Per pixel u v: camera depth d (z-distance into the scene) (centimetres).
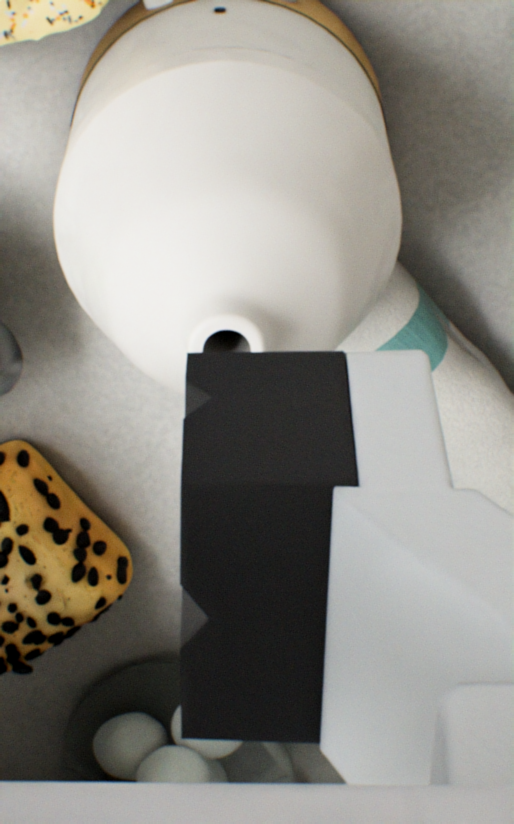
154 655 77.5
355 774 9.7
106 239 52.0
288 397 9.9
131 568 73.1
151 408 70.8
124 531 74.0
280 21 57.6
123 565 72.2
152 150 51.9
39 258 67.3
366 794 6.0
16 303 68.3
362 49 62.0
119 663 77.7
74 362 69.7
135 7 60.9
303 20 58.7
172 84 53.2
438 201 66.3
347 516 9.0
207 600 9.5
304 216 50.8
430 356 65.4
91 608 71.2
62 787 6.0
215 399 9.8
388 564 8.8
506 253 67.4
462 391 66.3
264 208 50.4
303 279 50.8
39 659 77.5
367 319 64.2
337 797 6.0
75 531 70.8
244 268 49.9
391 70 63.5
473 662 8.3
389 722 9.2
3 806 5.9
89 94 57.7
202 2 58.5
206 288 49.8
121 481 72.6
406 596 8.7
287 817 5.9
